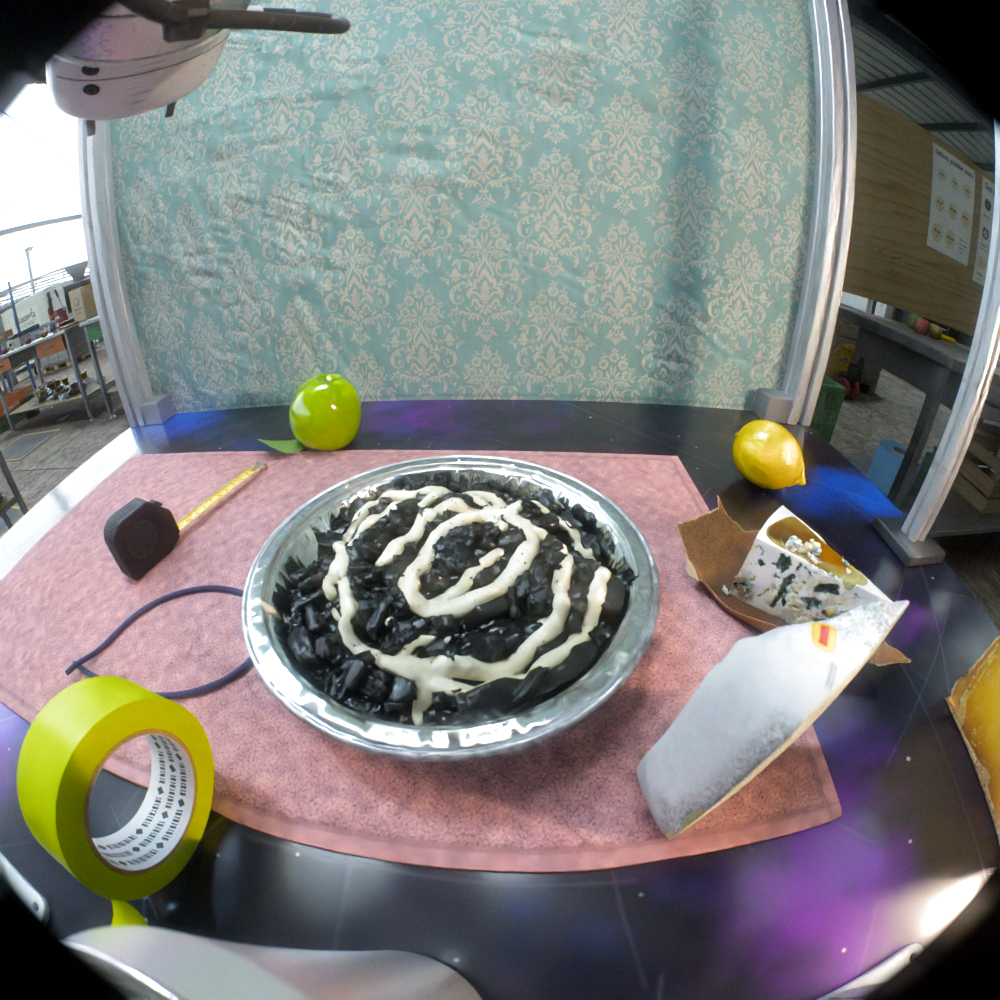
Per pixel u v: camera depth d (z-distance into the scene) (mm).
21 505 1339
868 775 145
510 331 505
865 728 168
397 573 219
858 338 1290
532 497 301
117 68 58
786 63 276
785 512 257
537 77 334
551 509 279
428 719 167
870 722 170
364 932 111
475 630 197
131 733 108
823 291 405
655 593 208
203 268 453
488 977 98
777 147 346
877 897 90
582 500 284
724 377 519
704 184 388
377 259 459
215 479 392
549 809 158
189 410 570
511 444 448
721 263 439
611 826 149
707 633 236
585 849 141
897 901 83
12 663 178
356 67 324
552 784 168
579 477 385
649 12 270
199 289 468
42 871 81
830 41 219
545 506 281
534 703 179
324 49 305
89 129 86
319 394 395
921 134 802
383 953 80
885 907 83
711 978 86
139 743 162
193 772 137
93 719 93
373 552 234
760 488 376
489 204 422
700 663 219
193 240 430
